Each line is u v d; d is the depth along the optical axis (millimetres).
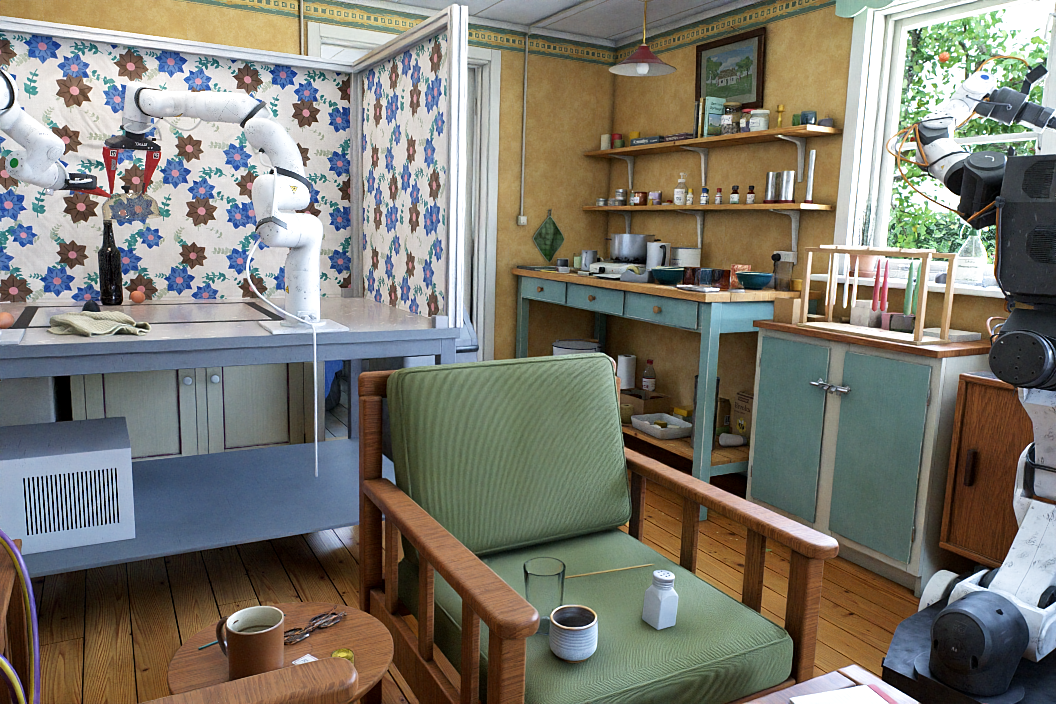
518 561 1705
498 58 4047
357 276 3163
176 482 2626
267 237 2088
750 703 1133
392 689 1898
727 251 3690
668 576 1427
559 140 4305
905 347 2409
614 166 4458
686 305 3037
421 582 1462
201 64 2800
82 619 2180
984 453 2243
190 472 2733
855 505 2623
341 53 4661
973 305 2661
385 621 1657
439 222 2442
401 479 1649
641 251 3770
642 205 4247
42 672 1924
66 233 2676
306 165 3030
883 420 2513
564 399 1829
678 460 3865
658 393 3857
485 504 1699
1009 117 2141
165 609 2250
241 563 2565
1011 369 1616
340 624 1279
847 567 2677
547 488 1770
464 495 1679
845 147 3046
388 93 2794
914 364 2407
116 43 2636
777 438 2915
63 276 2691
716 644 1393
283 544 2723
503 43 4059
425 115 2500
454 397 1698
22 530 2027
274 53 2876
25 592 1350
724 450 3219
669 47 3986
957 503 2322
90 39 2593
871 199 3063
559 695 1229
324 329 2152
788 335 2857
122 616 2203
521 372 1790
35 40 2553
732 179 3638
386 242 2892
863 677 1209
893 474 2490
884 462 2517
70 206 2670
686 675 1322
